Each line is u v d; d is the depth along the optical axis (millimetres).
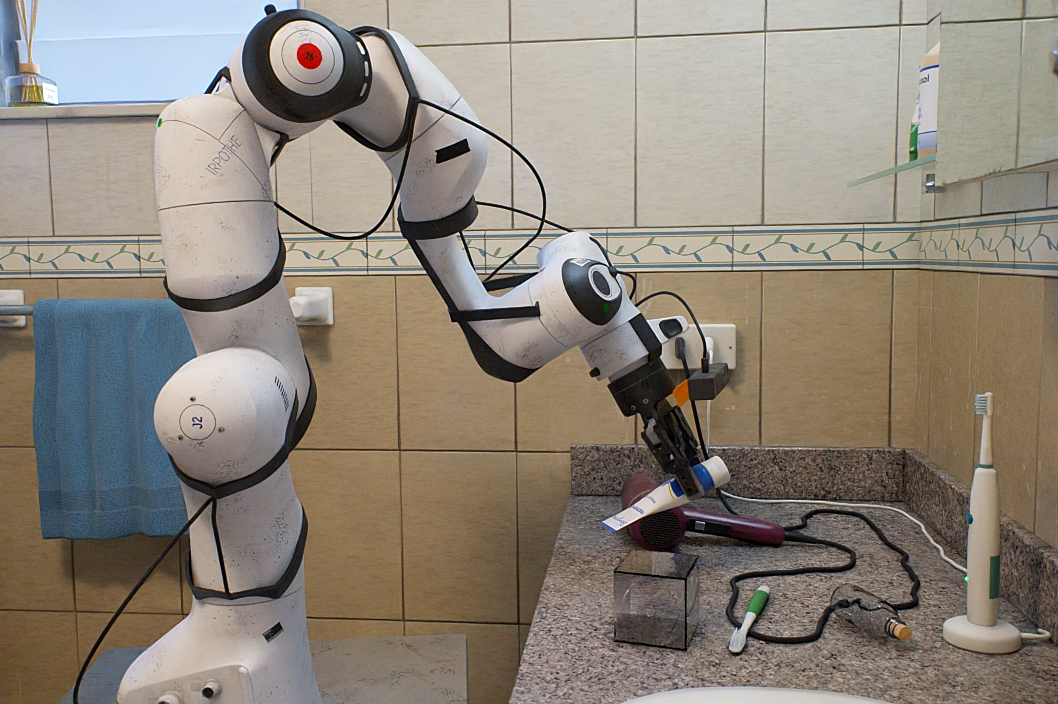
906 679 923
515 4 1582
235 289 929
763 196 1567
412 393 1666
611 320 1165
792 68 1540
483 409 1654
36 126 1701
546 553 1665
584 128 1588
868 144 1537
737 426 1605
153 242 1695
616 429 1630
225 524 934
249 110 952
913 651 987
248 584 948
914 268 1549
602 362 1177
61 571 1778
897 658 970
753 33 1544
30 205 1716
